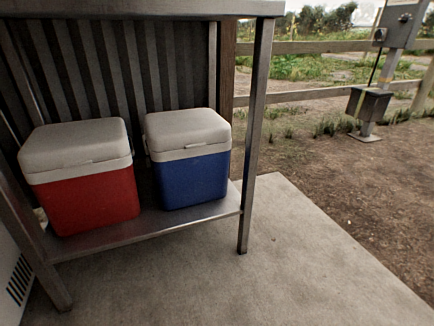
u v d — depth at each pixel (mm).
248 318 759
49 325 738
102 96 950
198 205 859
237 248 980
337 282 868
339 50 1839
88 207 707
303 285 857
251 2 497
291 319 757
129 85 963
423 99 2392
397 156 1732
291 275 891
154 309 781
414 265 938
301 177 1484
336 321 752
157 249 992
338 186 1404
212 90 991
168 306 790
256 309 783
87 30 831
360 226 1121
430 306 800
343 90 2056
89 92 926
